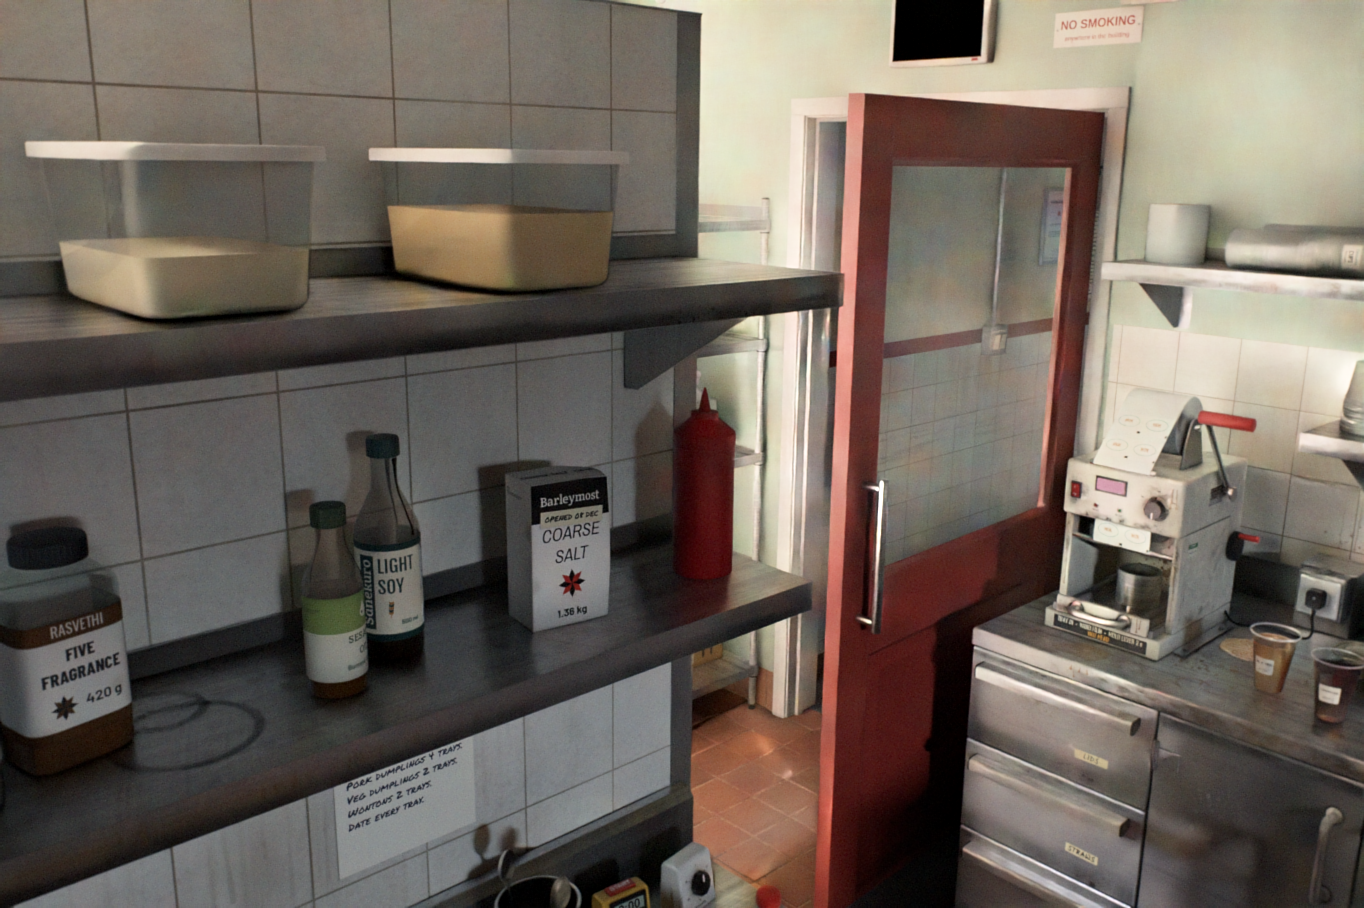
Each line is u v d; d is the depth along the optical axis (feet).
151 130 3.640
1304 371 8.916
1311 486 9.004
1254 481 9.315
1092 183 9.799
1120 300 9.906
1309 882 7.164
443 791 4.855
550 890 4.852
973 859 8.900
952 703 9.674
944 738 9.681
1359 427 8.030
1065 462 10.339
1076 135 9.470
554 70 4.615
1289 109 8.716
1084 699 8.092
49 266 3.490
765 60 12.391
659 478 5.407
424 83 4.244
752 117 12.648
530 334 3.557
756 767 12.553
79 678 3.294
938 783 9.742
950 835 10.017
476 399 4.641
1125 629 8.271
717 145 13.094
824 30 11.762
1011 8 10.236
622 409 5.176
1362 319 8.568
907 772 9.348
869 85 11.461
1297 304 8.880
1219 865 7.578
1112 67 9.654
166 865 4.105
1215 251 9.248
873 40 11.347
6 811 3.103
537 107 4.592
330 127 4.032
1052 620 8.701
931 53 10.722
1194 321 9.473
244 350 2.967
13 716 3.258
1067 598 8.574
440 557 4.659
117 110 3.564
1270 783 7.250
